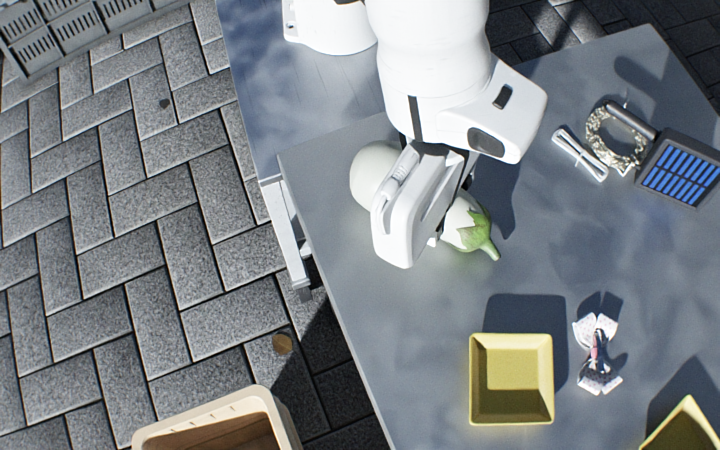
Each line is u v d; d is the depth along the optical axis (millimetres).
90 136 1295
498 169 626
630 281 565
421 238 474
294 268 981
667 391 511
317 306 1106
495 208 605
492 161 631
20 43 1273
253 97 776
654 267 571
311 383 1041
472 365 515
